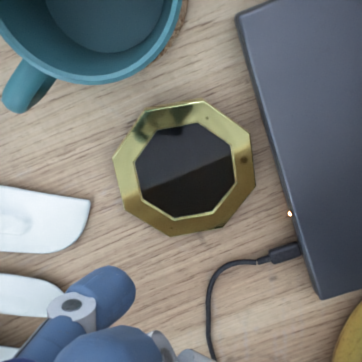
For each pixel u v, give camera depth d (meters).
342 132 0.302
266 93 0.290
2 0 0.203
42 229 0.329
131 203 0.324
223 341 0.384
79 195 0.330
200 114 0.304
